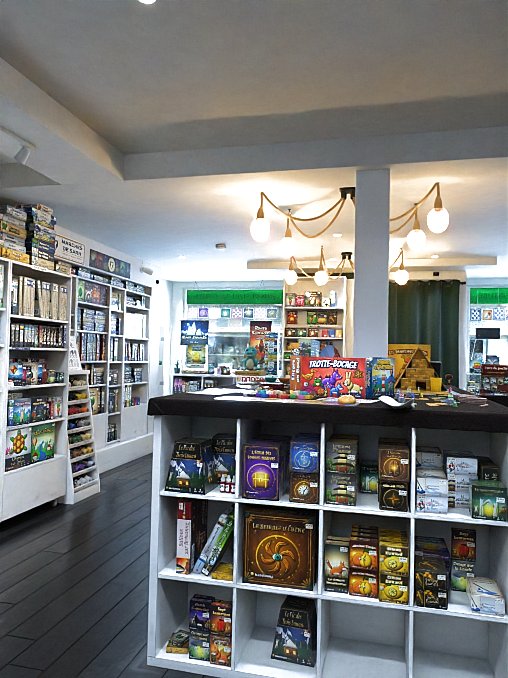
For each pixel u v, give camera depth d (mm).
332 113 2817
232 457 2455
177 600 2519
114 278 6339
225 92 2617
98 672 2226
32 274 4530
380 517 2449
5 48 2279
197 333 8828
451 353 6672
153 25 2096
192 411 2256
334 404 2183
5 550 3562
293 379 2725
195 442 2305
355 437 2309
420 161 3026
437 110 2756
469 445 2369
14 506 3992
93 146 3099
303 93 2610
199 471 2280
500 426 1969
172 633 2427
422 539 2357
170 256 6666
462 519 2008
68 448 4698
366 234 3153
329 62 2330
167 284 8811
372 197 3152
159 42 2209
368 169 3158
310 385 2627
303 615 2274
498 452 2179
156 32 2141
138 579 3152
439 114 2800
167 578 2279
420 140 3030
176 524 2493
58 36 2183
